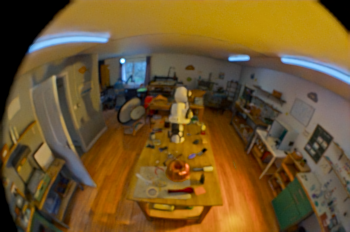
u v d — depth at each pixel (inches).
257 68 130.23
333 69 14.37
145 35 46.30
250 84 154.45
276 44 29.39
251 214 69.90
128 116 113.62
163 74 182.06
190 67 177.03
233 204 75.66
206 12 20.13
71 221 39.98
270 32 21.42
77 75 53.75
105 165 83.76
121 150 100.68
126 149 102.81
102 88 161.44
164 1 13.19
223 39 49.30
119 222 53.81
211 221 64.98
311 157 61.64
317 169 55.01
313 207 37.20
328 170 44.70
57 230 23.83
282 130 94.90
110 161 88.17
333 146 41.67
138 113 124.76
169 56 161.35
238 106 144.93
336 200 30.33
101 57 102.02
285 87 86.47
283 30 15.72
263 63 85.40
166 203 37.86
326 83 32.94
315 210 35.17
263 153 106.23
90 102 84.31
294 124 80.94
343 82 14.77
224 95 189.88
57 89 49.32
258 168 107.33
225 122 177.14
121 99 159.75
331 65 13.67
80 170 55.11
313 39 9.77
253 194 83.37
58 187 43.16
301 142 73.24
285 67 60.89
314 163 58.55
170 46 93.42
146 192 39.62
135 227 54.38
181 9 18.89
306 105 64.55
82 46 30.10
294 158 66.82
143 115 129.86
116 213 57.56
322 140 51.30
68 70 40.77
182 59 166.76
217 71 182.53
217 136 141.37
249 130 136.74
